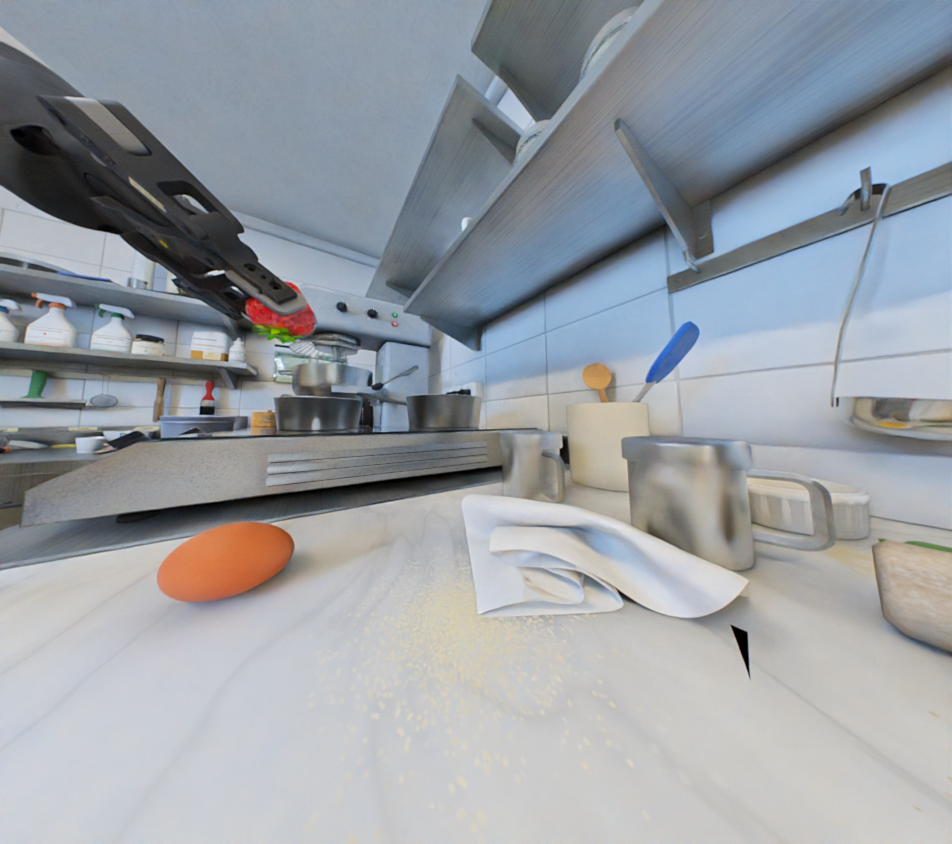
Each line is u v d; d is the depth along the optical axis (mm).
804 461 267
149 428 1107
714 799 60
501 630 109
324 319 812
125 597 130
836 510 191
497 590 128
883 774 65
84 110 97
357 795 61
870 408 207
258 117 930
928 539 191
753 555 157
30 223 994
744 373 323
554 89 428
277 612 120
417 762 67
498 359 761
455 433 395
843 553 171
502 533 156
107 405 1060
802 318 286
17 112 106
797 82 233
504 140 506
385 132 979
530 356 647
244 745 71
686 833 55
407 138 1000
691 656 97
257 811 59
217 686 86
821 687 86
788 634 107
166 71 806
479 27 363
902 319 237
